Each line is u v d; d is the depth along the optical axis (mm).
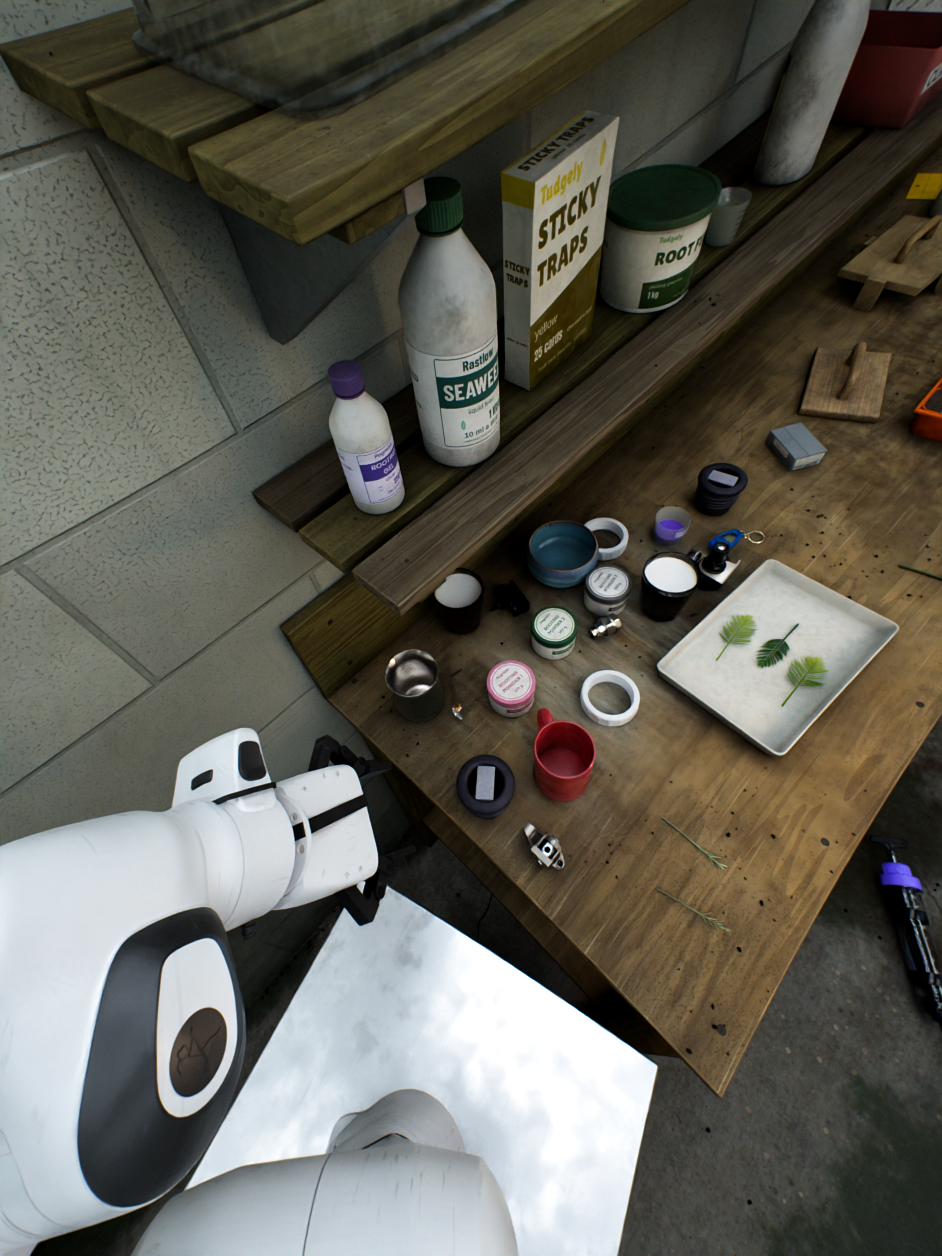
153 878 347
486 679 967
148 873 346
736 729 870
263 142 308
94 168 445
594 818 832
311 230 290
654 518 1133
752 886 776
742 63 933
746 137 1003
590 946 751
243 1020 349
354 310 643
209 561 677
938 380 1265
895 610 982
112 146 446
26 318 458
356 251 412
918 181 1668
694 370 1359
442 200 477
